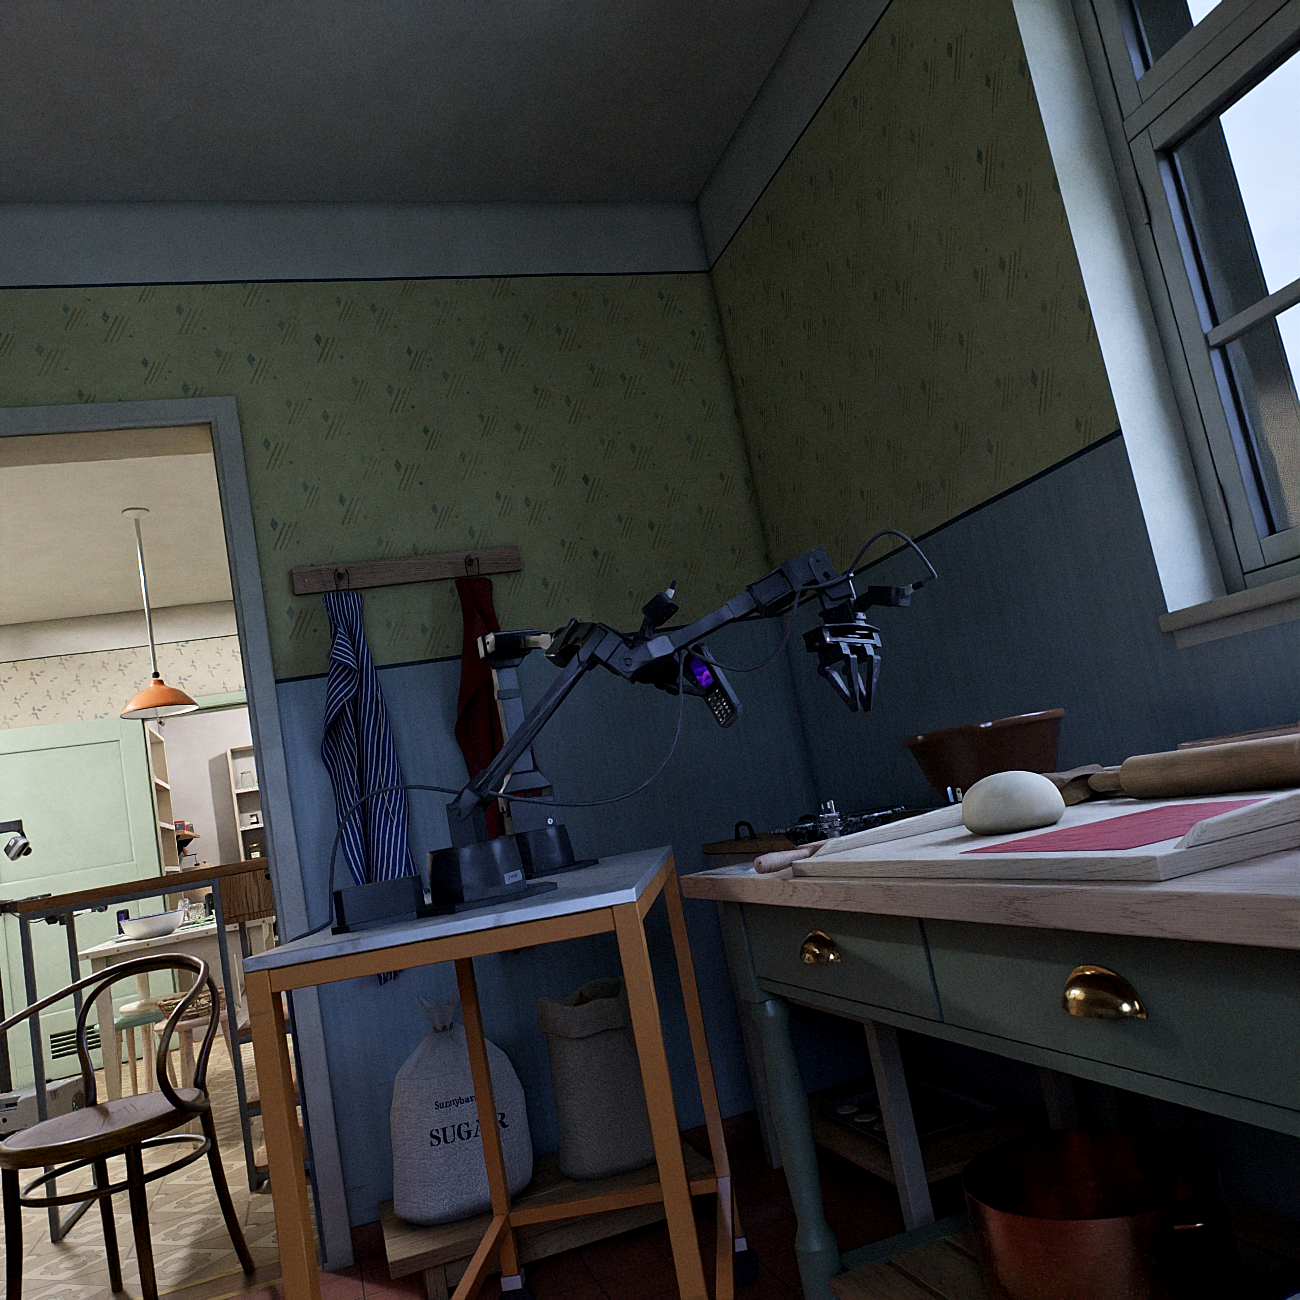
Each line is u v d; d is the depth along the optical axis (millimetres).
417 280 3083
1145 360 1905
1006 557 2195
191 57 2429
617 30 2594
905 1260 1679
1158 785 1341
